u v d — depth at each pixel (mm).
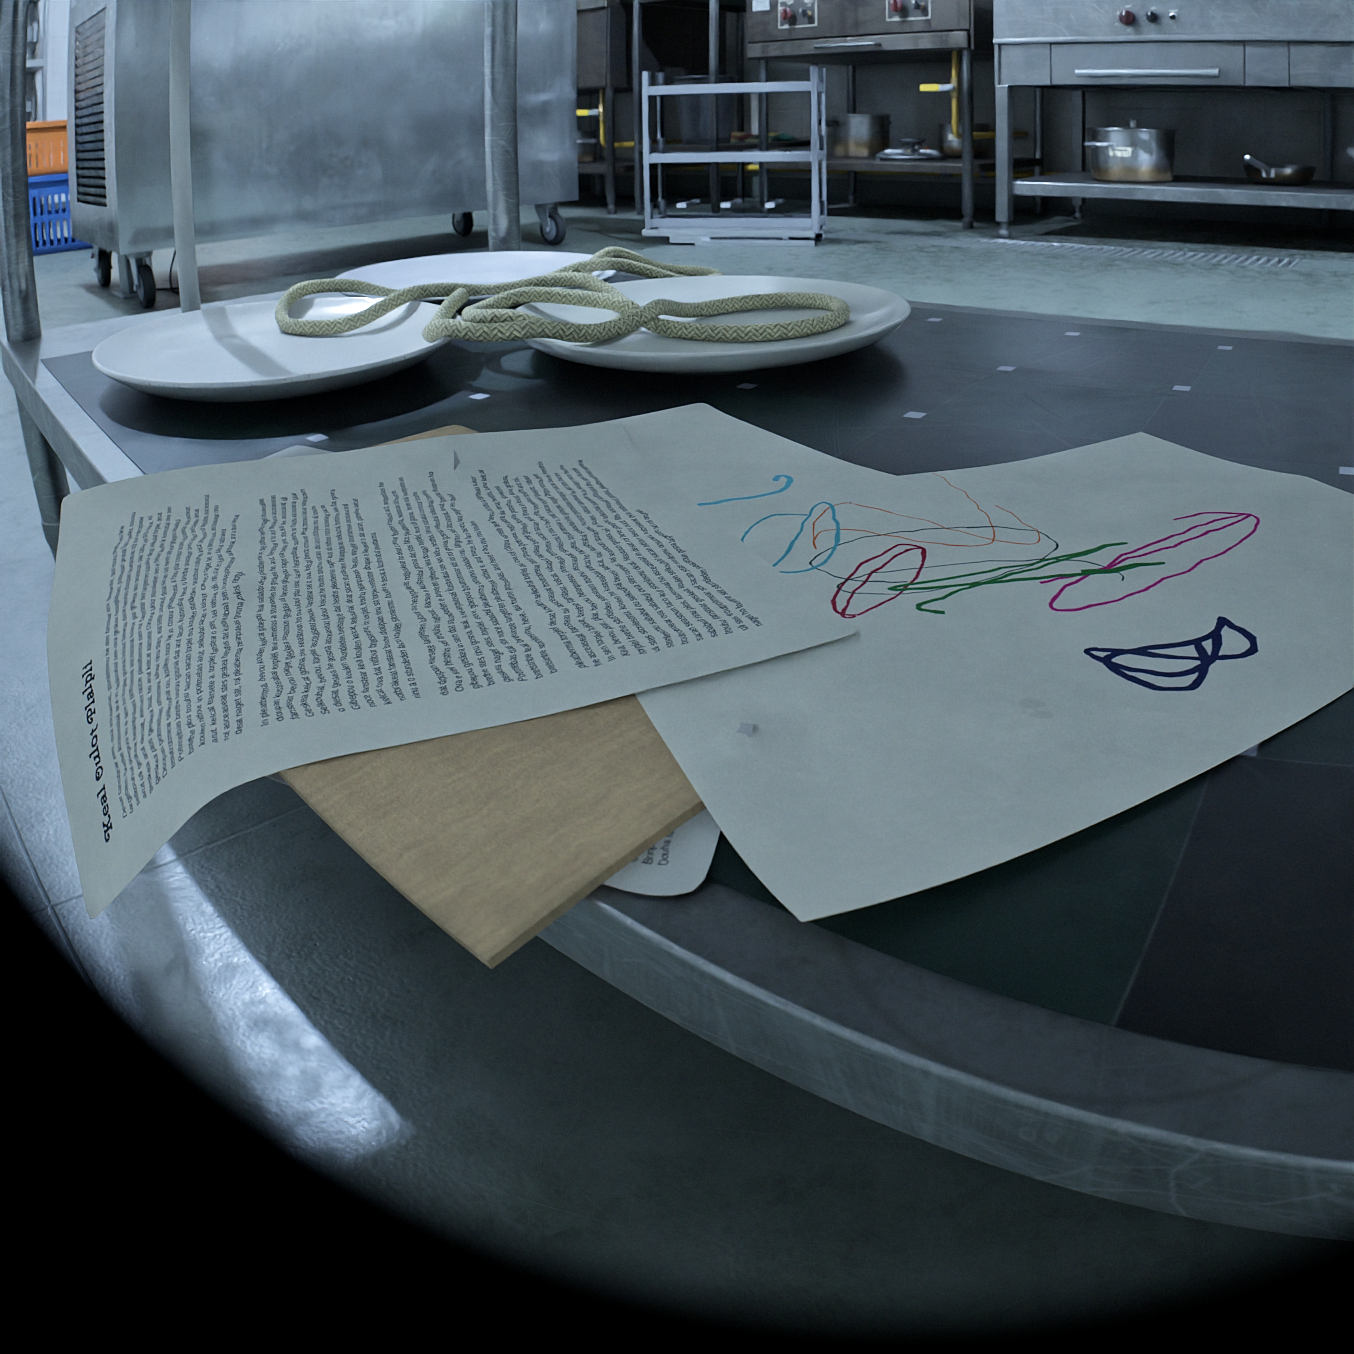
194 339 578
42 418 450
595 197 4777
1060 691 250
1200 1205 99
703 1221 207
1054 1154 112
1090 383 573
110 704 206
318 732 199
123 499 309
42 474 582
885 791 206
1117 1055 123
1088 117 3785
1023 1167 116
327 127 2196
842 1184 233
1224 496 372
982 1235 206
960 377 592
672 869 174
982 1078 120
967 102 3285
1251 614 280
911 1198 226
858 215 3804
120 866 161
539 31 2791
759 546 340
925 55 3556
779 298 744
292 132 2107
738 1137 254
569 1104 259
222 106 1925
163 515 306
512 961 341
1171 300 2027
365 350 587
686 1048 303
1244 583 299
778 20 3592
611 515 362
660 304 649
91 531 288
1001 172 3066
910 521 361
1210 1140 99
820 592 306
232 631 238
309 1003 275
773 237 2919
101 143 1757
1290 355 623
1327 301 1972
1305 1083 108
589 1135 243
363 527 328
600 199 4654
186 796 173
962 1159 246
